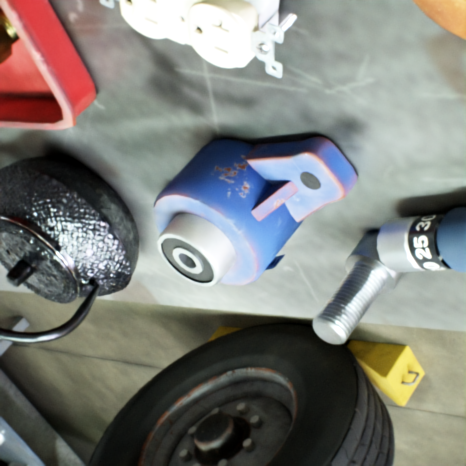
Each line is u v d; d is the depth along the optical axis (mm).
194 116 552
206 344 2606
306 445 2093
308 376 2280
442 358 2248
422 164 476
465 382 2264
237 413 2382
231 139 546
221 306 693
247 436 2293
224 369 2491
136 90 566
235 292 667
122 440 2439
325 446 2070
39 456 4311
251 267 532
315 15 446
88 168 661
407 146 473
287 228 540
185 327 2885
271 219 526
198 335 2874
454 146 455
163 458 2409
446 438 2492
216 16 431
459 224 456
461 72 422
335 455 2050
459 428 2422
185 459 2328
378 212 521
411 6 412
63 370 3742
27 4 536
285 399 2356
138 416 2487
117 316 3104
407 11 415
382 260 496
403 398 2280
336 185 498
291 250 593
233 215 513
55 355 3675
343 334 500
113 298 785
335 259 573
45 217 631
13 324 3567
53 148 668
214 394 2496
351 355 2285
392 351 2299
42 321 3503
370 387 2260
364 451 2116
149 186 633
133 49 540
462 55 415
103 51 557
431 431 2509
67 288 652
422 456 2629
